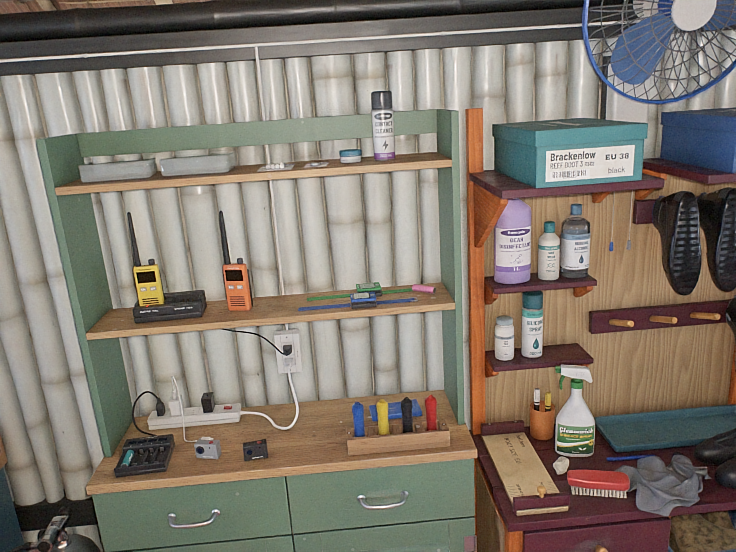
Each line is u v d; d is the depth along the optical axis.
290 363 1.730
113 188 1.415
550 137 1.309
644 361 1.863
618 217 1.726
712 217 1.623
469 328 1.800
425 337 1.854
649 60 1.336
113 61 1.539
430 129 1.608
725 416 1.882
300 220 1.774
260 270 1.724
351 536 1.596
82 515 1.909
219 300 1.692
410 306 1.549
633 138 1.325
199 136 1.574
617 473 1.578
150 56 1.541
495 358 1.760
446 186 1.546
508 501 1.570
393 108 1.635
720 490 1.559
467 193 1.682
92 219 1.611
